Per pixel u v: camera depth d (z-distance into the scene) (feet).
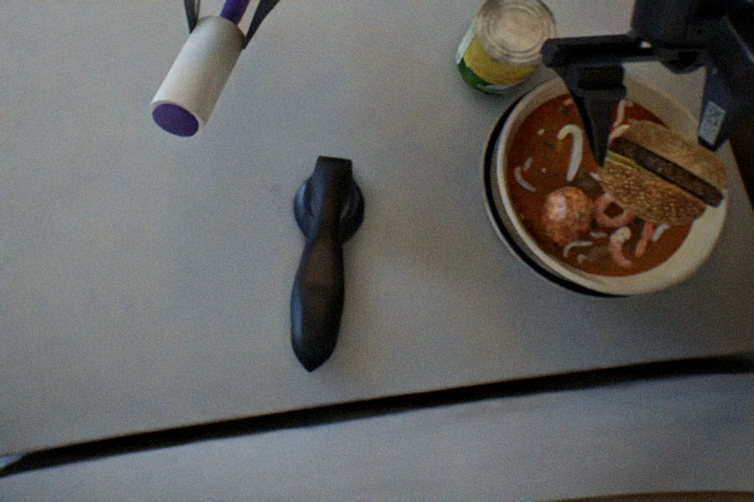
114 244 2.243
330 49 2.448
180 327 2.160
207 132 2.357
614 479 1.256
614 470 1.305
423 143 2.334
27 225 2.266
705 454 1.369
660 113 2.151
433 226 2.246
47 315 2.177
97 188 2.301
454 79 2.406
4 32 2.486
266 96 2.395
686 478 1.241
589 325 2.147
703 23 1.306
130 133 2.359
